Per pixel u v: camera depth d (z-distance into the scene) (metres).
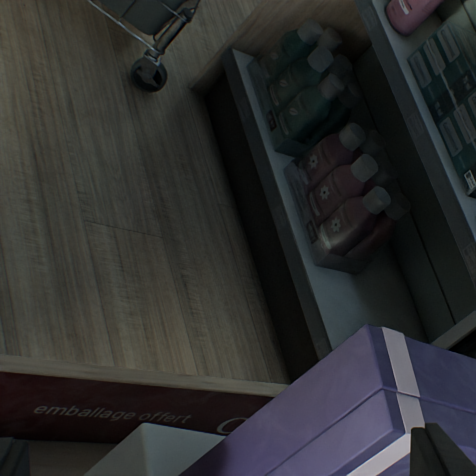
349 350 0.486
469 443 0.487
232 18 2.889
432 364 0.501
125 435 0.766
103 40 2.422
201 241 2.253
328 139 2.245
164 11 2.292
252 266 2.325
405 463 0.483
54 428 0.721
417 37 2.309
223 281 2.228
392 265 2.413
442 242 2.351
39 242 1.931
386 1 2.304
